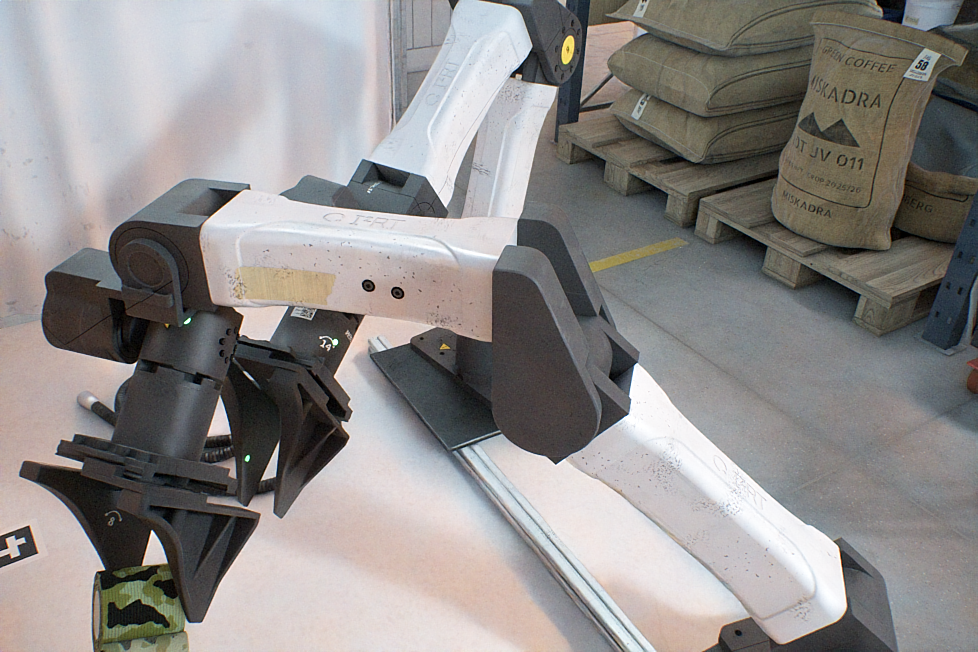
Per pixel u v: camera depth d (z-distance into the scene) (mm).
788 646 558
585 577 760
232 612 741
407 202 700
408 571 785
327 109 1200
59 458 897
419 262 484
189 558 557
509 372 483
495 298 460
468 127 756
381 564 791
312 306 521
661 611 757
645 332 2626
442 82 741
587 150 3610
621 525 842
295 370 607
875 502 2037
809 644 552
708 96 3149
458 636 728
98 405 948
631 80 3503
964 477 2123
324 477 885
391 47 1164
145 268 516
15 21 960
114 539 596
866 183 2673
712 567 551
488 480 860
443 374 998
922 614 1769
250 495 674
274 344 624
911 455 2185
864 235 2774
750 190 3206
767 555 535
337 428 667
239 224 503
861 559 584
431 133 724
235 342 592
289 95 1161
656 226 3252
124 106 1048
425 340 1038
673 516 537
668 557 810
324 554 799
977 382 2368
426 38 4748
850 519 1987
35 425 939
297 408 618
